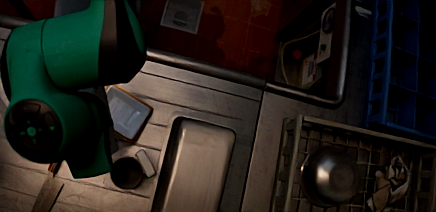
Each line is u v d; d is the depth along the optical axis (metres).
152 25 1.744
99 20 0.359
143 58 0.399
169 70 0.858
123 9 0.368
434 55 1.022
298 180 0.906
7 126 0.325
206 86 0.875
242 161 0.878
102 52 0.361
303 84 1.618
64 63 0.361
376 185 0.909
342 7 1.015
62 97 0.364
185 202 0.736
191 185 0.743
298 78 1.690
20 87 0.335
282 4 1.929
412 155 0.992
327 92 1.005
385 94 0.888
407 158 0.999
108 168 0.491
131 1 1.039
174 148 0.751
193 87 0.871
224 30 1.828
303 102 0.935
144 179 0.818
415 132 0.898
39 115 0.326
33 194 0.751
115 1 0.360
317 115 0.941
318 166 0.849
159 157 0.832
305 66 1.625
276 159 0.899
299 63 1.701
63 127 0.337
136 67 0.396
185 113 0.858
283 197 0.807
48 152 0.338
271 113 0.910
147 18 1.741
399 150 0.994
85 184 0.784
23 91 0.331
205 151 0.758
